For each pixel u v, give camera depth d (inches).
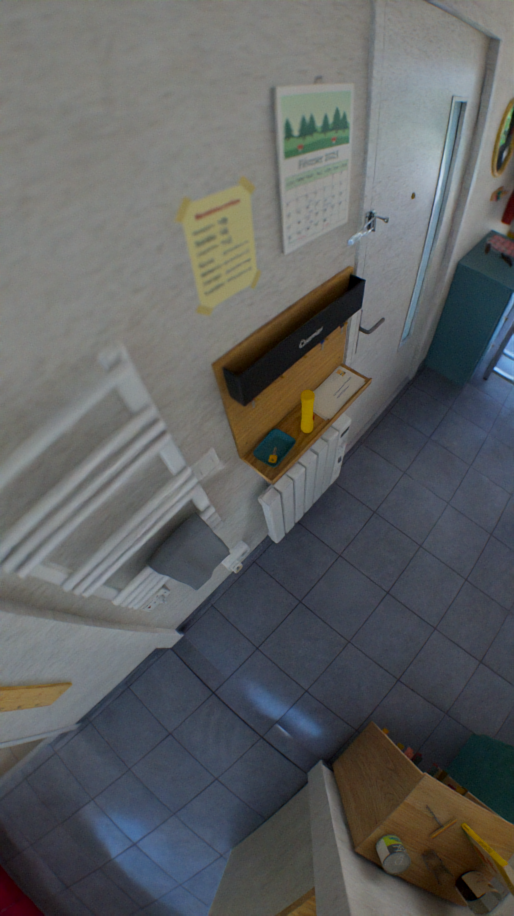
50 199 12.11
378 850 20.97
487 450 83.81
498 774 34.35
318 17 13.08
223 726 55.19
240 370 31.48
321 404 45.21
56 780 46.32
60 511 20.07
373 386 75.63
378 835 22.83
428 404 92.58
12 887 26.07
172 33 9.80
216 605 68.61
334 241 31.30
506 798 28.56
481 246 74.37
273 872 25.73
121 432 20.98
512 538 70.97
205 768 50.40
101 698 55.17
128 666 55.96
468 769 41.37
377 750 41.38
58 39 7.04
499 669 56.15
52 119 9.60
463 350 86.24
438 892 17.03
